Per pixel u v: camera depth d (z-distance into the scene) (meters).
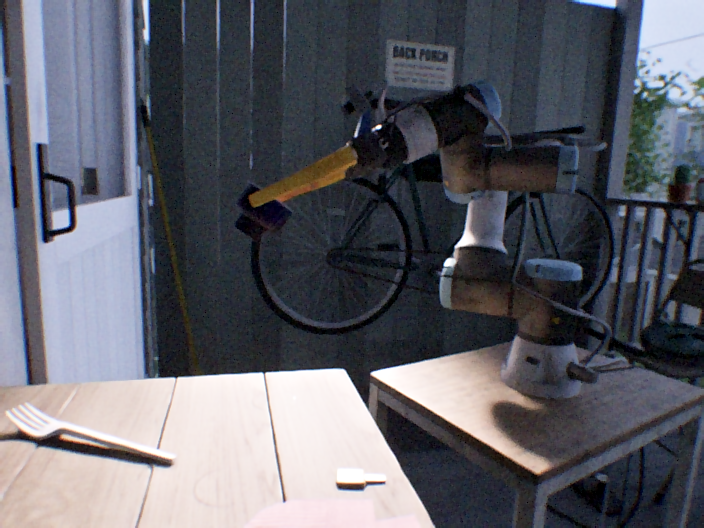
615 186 2.597
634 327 2.458
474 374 0.851
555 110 2.522
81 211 1.044
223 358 2.336
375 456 0.535
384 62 2.270
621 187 2.607
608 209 2.612
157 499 0.448
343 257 1.994
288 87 2.188
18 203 0.787
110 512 0.427
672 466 1.885
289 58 2.167
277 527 0.407
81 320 1.064
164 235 2.174
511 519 1.557
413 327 2.546
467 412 0.708
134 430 0.567
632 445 0.683
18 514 0.418
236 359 2.352
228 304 2.296
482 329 2.647
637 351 1.489
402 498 0.465
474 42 2.355
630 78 2.504
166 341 2.258
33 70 0.786
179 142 2.121
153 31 2.020
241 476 0.489
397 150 0.608
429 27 2.291
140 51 1.881
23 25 0.746
